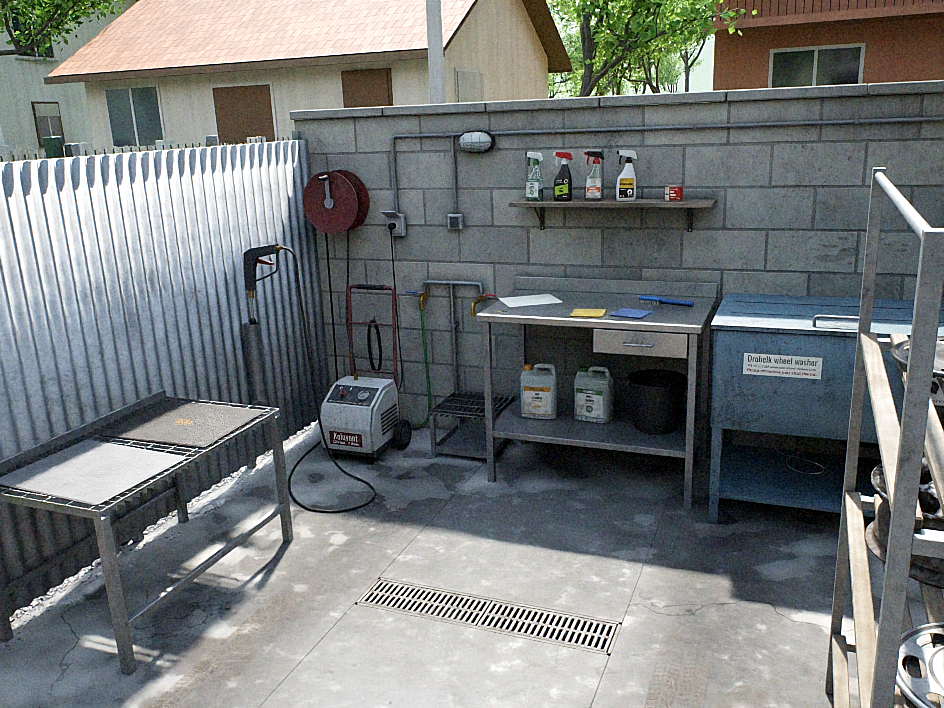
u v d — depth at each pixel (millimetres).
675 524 3707
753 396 3464
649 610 3080
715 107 3903
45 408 3182
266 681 2776
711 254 4093
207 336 4033
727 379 3485
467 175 4453
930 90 3544
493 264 4539
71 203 3233
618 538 3606
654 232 4167
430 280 4662
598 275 4335
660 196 4106
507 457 4503
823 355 3316
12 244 3002
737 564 3364
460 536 3679
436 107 4384
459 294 4661
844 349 3281
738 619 3005
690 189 4044
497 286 4563
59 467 3007
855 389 2333
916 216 1335
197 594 3308
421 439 4804
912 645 1694
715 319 3513
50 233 3168
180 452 3120
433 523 3806
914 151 3649
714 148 3955
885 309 3563
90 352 3385
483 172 4415
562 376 4566
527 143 4283
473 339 4707
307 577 3399
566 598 3178
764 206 3941
